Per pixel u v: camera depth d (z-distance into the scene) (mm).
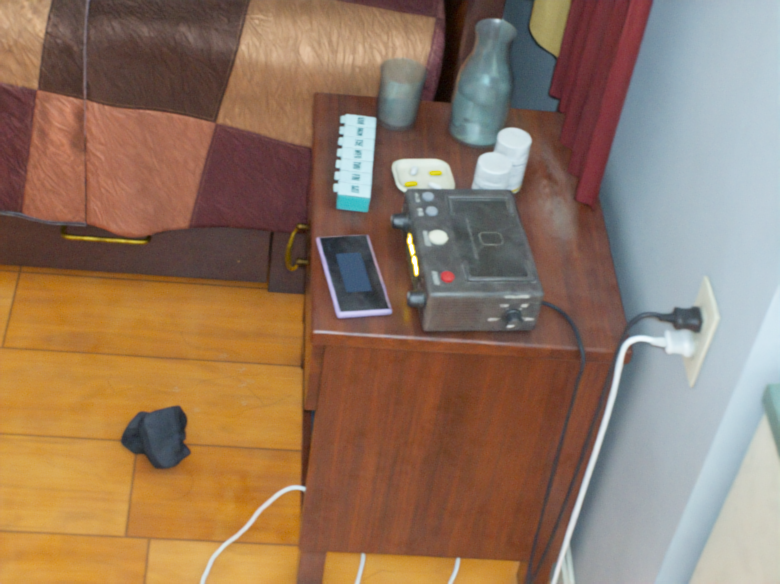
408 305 1825
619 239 2043
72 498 2265
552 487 2053
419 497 2059
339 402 1919
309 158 2436
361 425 1951
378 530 2108
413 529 2109
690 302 1707
